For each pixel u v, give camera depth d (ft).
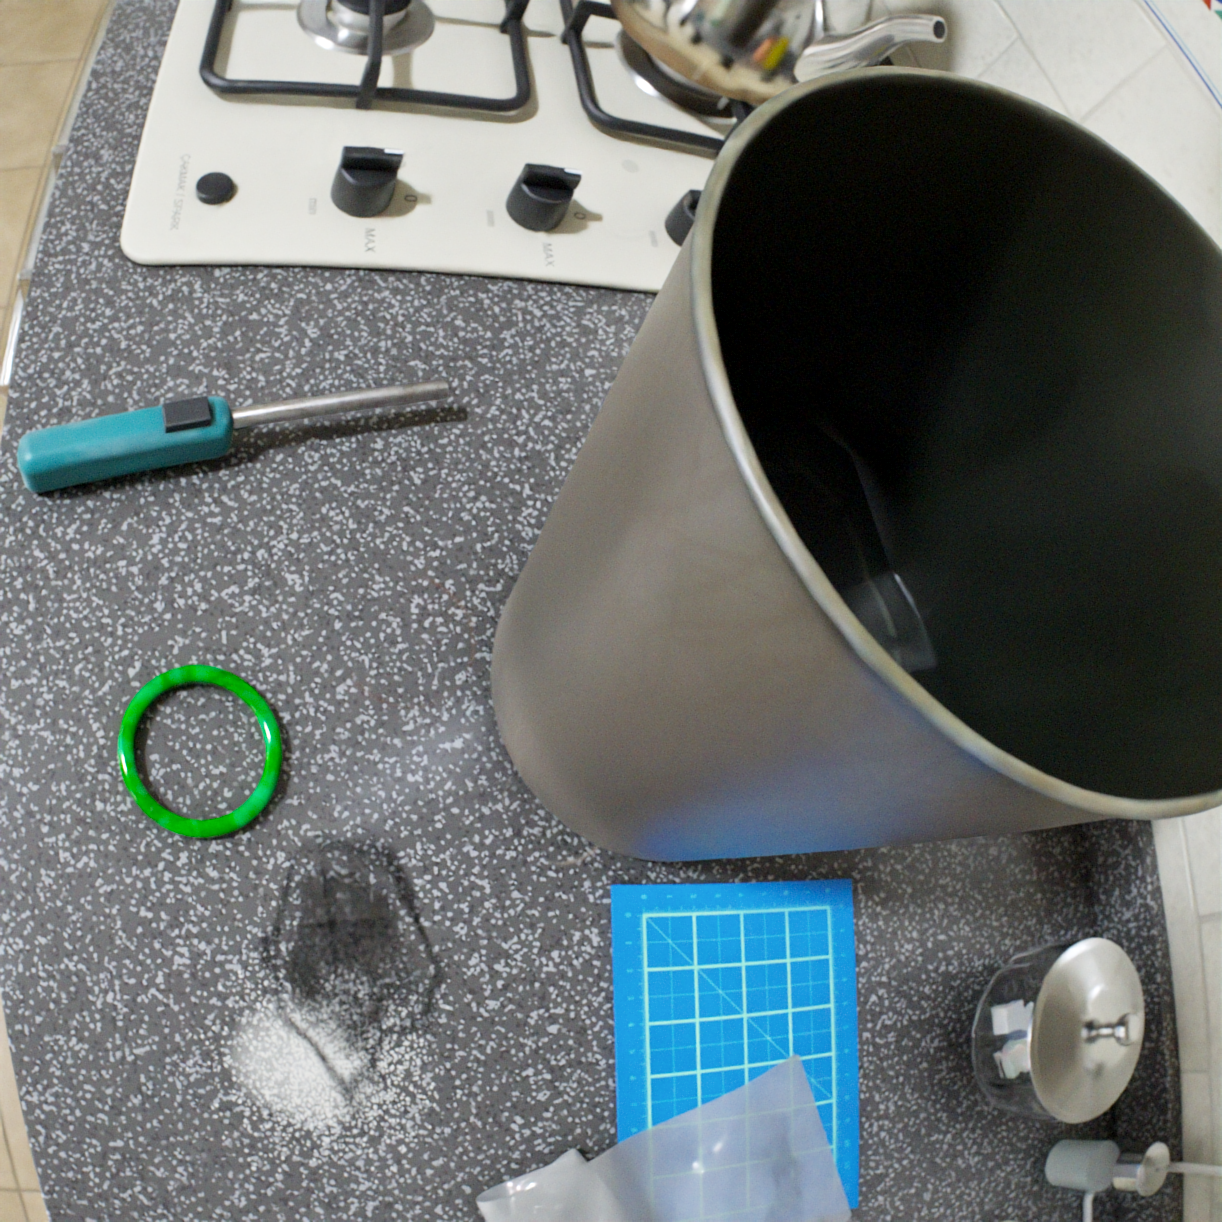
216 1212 1.012
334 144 1.605
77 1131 0.975
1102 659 1.054
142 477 1.306
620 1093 1.282
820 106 0.657
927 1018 1.525
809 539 1.333
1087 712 1.006
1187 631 0.941
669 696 0.725
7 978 1.008
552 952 1.327
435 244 1.614
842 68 1.705
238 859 1.200
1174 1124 1.477
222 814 1.210
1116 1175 1.322
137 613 1.245
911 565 1.409
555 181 1.633
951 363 1.179
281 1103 1.108
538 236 1.708
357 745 1.317
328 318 1.511
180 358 1.385
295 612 1.341
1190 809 0.537
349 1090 1.148
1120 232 0.934
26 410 1.254
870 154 0.810
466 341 1.599
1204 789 0.572
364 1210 1.094
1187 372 0.992
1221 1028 1.450
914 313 1.117
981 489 1.278
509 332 1.639
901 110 0.750
